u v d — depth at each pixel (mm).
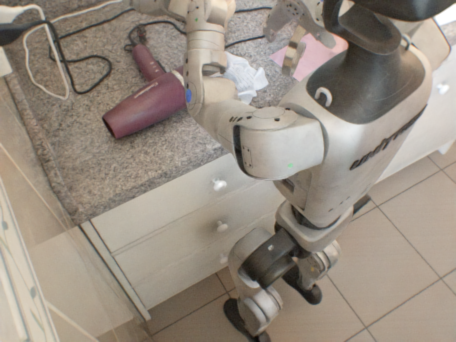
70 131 869
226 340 1446
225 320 1481
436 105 1351
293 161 515
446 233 1640
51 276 380
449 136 1678
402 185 1756
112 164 825
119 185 799
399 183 1761
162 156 833
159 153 837
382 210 1696
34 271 331
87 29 1035
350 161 537
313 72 560
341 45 990
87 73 956
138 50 945
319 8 751
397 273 1560
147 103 815
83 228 859
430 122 1442
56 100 915
